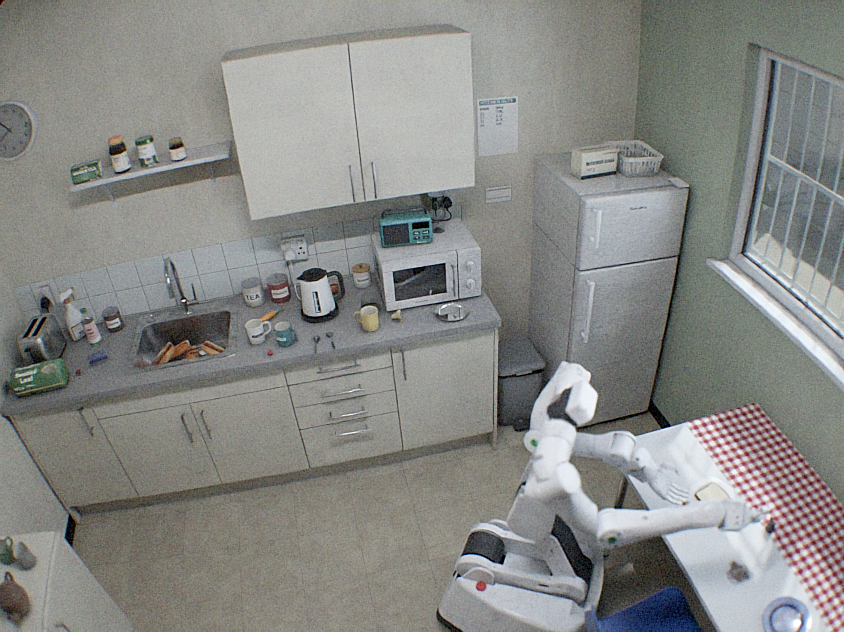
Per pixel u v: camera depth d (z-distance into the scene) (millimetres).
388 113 2432
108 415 2616
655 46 2682
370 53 2271
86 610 1993
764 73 2075
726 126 2333
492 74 2757
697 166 2615
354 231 3058
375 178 2539
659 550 2723
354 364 2788
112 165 2546
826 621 1573
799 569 1772
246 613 2556
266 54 2191
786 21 1771
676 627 1941
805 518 1945
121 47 2260
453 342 2852
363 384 2866
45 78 2218
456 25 2583
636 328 3061
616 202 2600
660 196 2635
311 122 2377
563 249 2902
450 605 2349
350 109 2385
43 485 2708
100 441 2687
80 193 2576
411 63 2332
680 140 2697
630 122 3060
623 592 2557
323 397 2798
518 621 2134
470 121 2534
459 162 2632
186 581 2693
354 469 3268
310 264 3103
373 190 2613
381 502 3086
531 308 3537
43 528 2580
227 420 2797
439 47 2319
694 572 1839
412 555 2810
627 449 1909
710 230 2627
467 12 2557
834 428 2001
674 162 2793
